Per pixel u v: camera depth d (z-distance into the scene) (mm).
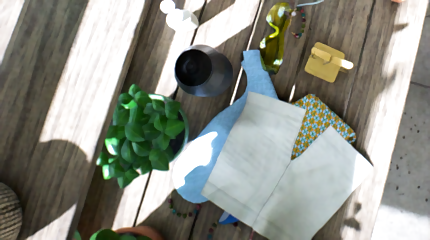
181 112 772
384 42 898
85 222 834
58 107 457
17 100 459
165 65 894
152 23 911
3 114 456
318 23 907
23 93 460
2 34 474
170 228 830
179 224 831
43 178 443
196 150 856
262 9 915
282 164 835
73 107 457
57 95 460
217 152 854
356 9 912
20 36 473
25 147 449
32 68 466
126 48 469
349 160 845
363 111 871
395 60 890
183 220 833
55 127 453
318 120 850
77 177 443
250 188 830
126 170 672
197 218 836
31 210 436
